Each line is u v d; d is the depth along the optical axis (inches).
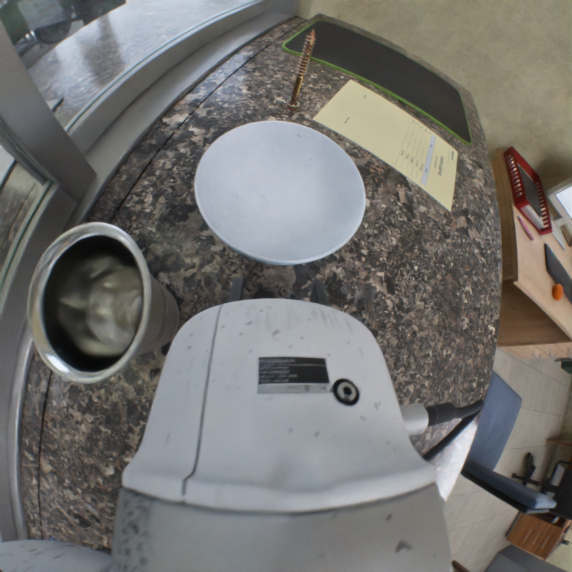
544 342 36.75
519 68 14.69
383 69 12.51
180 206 7.89
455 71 21.77
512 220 24.89
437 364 8.48
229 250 7.90
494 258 10.50
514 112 21.51
